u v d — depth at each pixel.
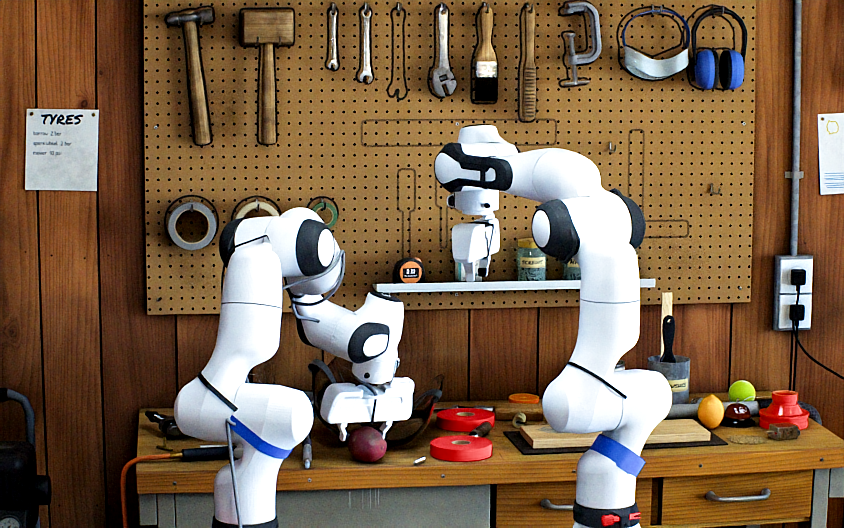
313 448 4.001
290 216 3.501
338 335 3.727
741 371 4.572
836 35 4.483
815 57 4.483
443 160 3.728
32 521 4.067
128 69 4.263
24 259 4.292
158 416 4.111
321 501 3.882
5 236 4.278
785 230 4.536
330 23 4.286
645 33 4.390
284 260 3.383
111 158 4.287
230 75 4.271
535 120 4.384
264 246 3.372
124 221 4.312
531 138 4.389
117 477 4.395
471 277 3.864
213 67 4.263
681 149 4.442
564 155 3.493
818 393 4.609
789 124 4.499
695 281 4.494
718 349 4.555
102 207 4.300
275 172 4.318
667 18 4.392
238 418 3.267
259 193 4.319
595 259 3.357
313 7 4.275
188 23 4.211
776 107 4.488
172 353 4.371
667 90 4.417
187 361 4.379
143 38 4.257
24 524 3.960
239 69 4.272
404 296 4.401
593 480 3.404
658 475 3.923
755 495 4.012
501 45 4.347
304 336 3.788
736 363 4.567
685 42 4.406
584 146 4.409
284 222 3.402
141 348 4.360
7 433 4.344
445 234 4.393
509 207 4.405
